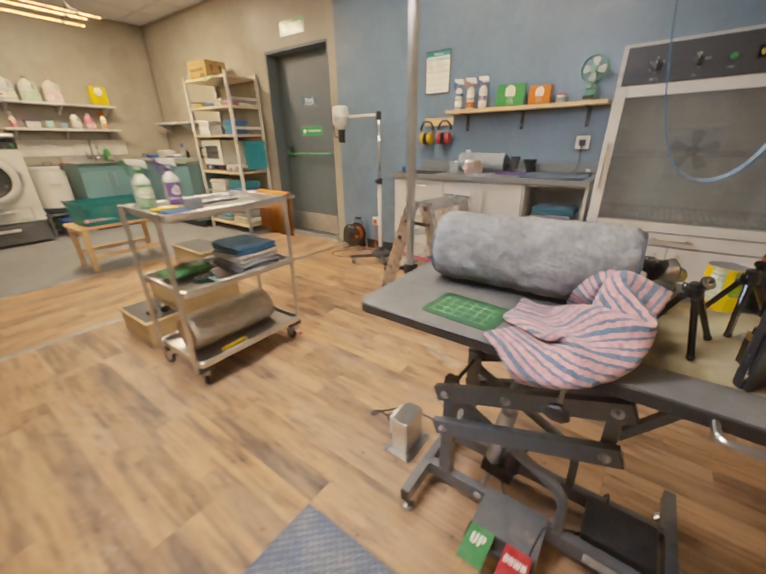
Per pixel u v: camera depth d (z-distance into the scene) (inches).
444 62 114.52
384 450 55.41
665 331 29.47
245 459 54.40
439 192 110.12
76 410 65.31
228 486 50.29
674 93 68.67
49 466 54.33
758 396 22.32
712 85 65.54
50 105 187.32
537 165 107.53
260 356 80.02
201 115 203.33
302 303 105.50
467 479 46.34
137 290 116.94
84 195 191.80
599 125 96.28
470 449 55.35
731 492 48.73
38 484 51.59
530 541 39.09
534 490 48.96
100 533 44.95
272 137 174.15
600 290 27.24
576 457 34.04
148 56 215.82
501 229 34.91
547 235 32.79
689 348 25.56
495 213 101.80
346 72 137.63
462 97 111.10
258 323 83.44
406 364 76.20
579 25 92.39
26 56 177.53
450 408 43.41
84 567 41.53
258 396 67.58
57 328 94.08
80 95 195.52
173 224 208.64
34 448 57.58
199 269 71.90
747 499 47.85
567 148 102.22
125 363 78.63
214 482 50.93
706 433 58.02
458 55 111.69
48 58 183.43
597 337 25.08
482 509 42.38
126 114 213.08
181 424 61.40
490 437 39.48
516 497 48.05
